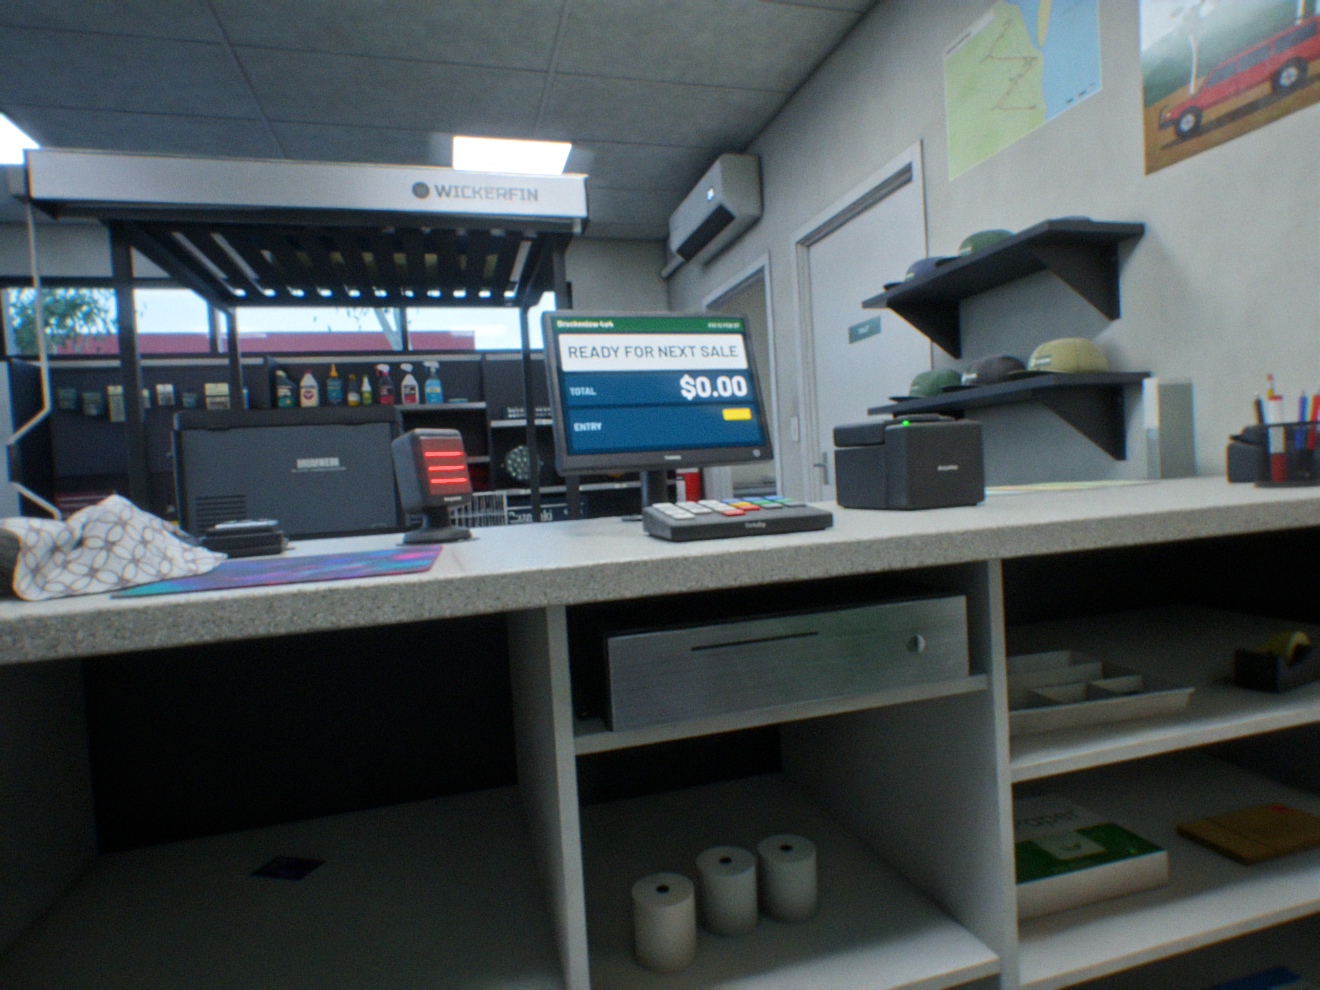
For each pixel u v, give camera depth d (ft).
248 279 9.708
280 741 3.985
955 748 3.064
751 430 4.086
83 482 14.615
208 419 7.708
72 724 3.606
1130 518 2.851
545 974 2.647
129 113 10.572
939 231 8.199
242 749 3.936
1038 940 3.174
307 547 3.657
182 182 6.715
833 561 2.512
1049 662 4.060
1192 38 5.374
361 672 4.089
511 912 3.041
